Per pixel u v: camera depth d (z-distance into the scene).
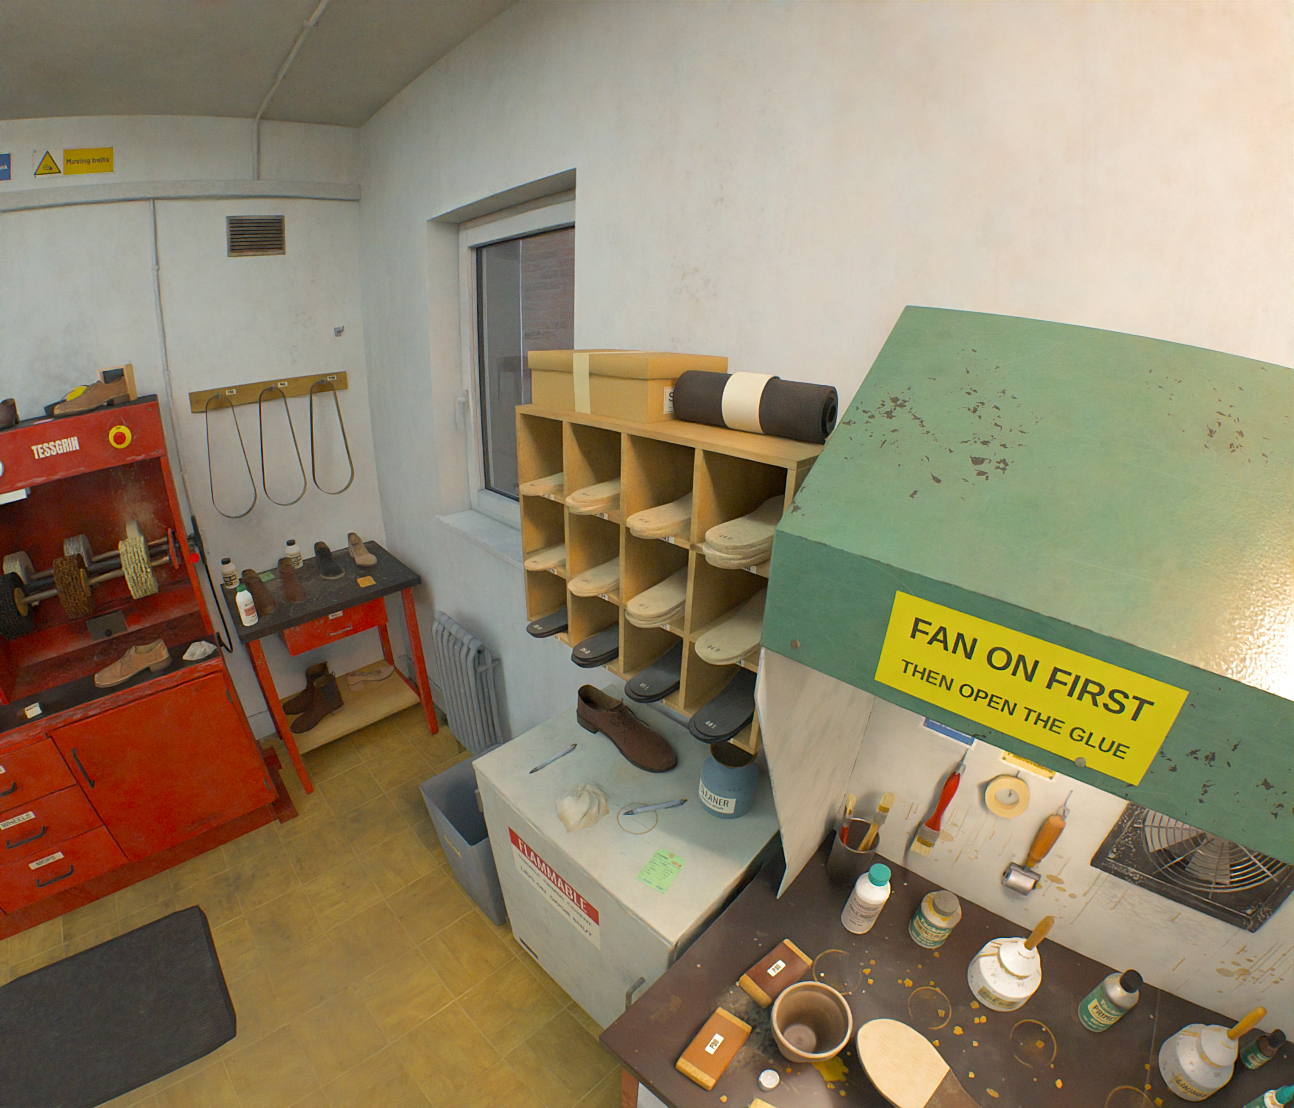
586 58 0.995
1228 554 0.246
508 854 1.195
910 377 0.451
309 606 1.863
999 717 0.320
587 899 0.956
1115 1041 0.506
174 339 1.616
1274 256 0.381
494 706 1.979
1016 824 0.727
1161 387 0.332
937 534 0.353
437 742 2.401
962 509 0.355
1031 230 0.586
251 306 1.799
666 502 0.934
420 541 2.232
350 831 1.863
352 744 2.324
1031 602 0.296
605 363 0.850
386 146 1.705
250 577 1.937
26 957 0.984
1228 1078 0.357
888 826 0.906
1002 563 0.319
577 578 0.959
